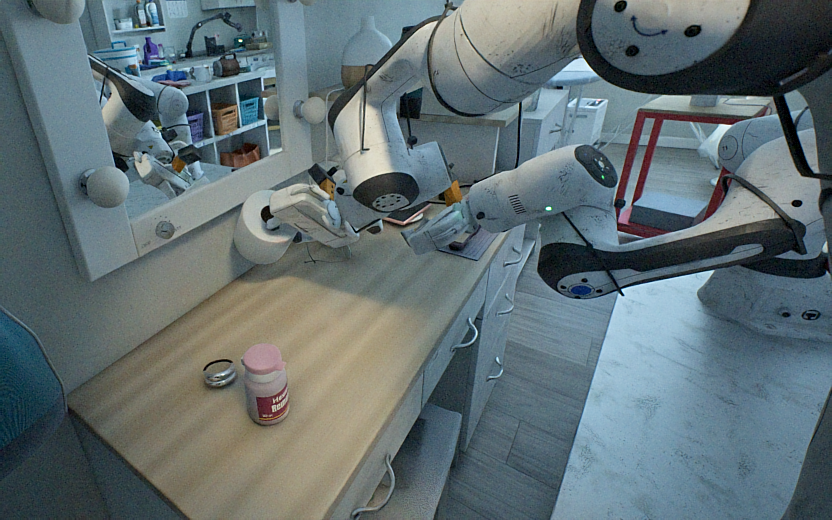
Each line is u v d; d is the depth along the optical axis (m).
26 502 0.709
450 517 1.213
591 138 3.239
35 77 0.559
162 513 0.599
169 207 0.773
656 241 0.550
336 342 0.781
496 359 1.389
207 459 0.593
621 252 0.569
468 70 0.401
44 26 0.556
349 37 1.182
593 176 0.574
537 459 1.342
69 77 0.593
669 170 3.288
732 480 0.592
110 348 0.777
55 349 0.695
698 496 0.576
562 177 0.592
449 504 1.244
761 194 0.497
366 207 0.702
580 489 0.593
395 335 0.785
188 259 0.883
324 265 1.021
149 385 0.724
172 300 0.871
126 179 0.626
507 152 1.631
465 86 0.413
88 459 0.766
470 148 1.380
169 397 0.697
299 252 1.086
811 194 0.476
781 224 0.484
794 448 0.625
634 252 0.559
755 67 0.229
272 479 0.560
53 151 0.596
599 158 0.594
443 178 0.642
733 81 0.238
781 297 0.811
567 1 0.327
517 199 0.645
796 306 0.809
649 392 0.724
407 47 0.499
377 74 0.568
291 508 0.525
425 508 0.799
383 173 0.586
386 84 0.569
